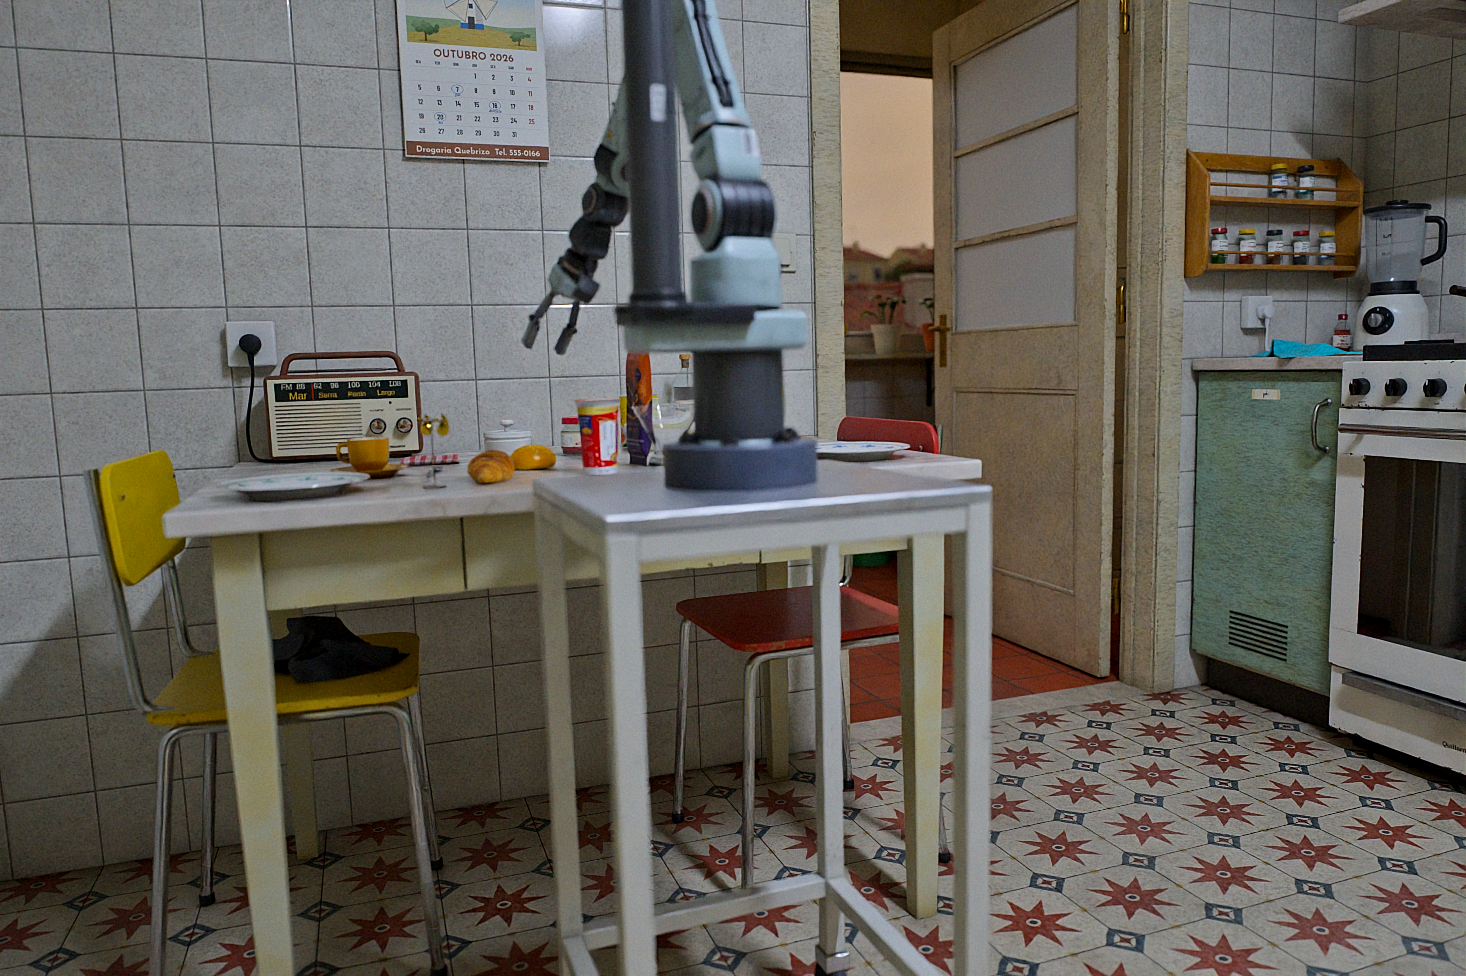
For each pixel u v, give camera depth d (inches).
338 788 81.94
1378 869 70.90
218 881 73.90
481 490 53.24
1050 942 63.39
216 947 65.23
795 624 71.53
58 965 63.49
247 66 74.36
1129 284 108.22
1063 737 97.69
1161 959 61.19
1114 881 70.54
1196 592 108.84
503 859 76.29
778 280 43.07
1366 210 101.62
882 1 179.88
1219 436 104.44
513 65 80.25
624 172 49.22
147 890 72.78
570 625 87.07
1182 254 104.39
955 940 43.55
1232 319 108.11
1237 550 103.23
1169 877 70.83
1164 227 103.39
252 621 50.56
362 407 74.25
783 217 89.74
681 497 40.29
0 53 69.15
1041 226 118.89
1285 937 63.03
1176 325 105.07
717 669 92.12
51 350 72.04
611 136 49.22
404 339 80.09
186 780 78.02
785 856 75.61
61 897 72.00
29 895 72.36
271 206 75.89
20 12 69.28
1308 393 94.12
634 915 37.18
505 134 80.53
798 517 37.86
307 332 77.65
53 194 71.09
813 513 38.06
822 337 91.70
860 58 181.11
